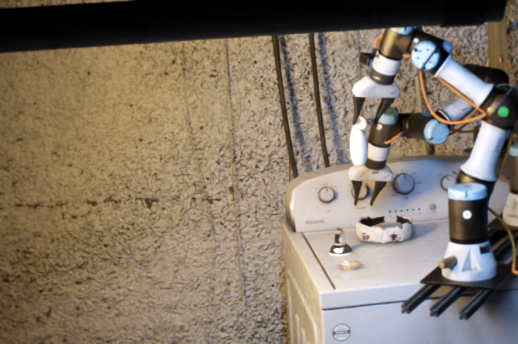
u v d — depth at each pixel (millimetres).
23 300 3876
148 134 3789
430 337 2743
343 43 3760
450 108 2949
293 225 3222
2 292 3857
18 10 587
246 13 598
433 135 2907
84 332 3910
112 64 3732
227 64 3754
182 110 3779
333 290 2691
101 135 3777
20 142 3767
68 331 3896
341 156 3844
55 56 3719
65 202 3823
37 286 3865
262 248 3892
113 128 3777
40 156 3781
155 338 3933
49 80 3729
